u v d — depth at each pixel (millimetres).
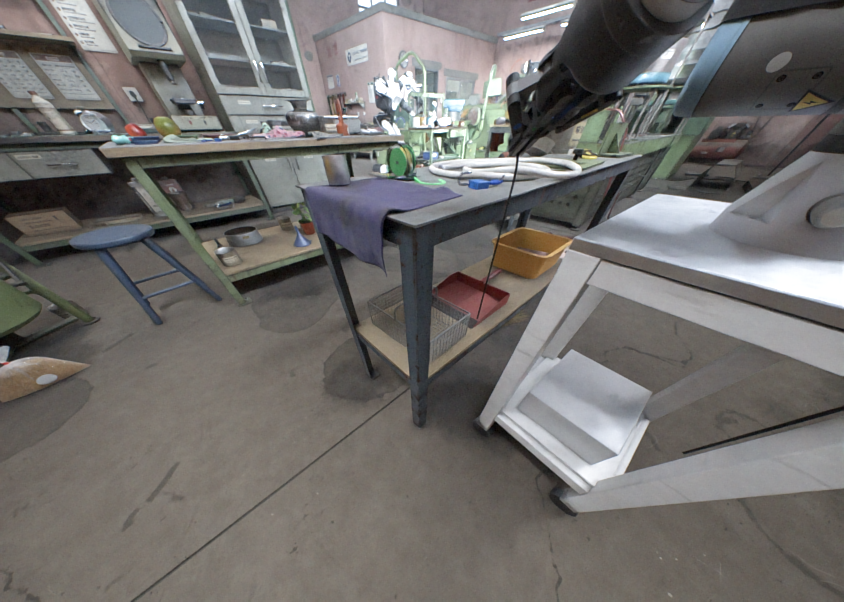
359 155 8080
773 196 231
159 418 829
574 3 4680
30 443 768
